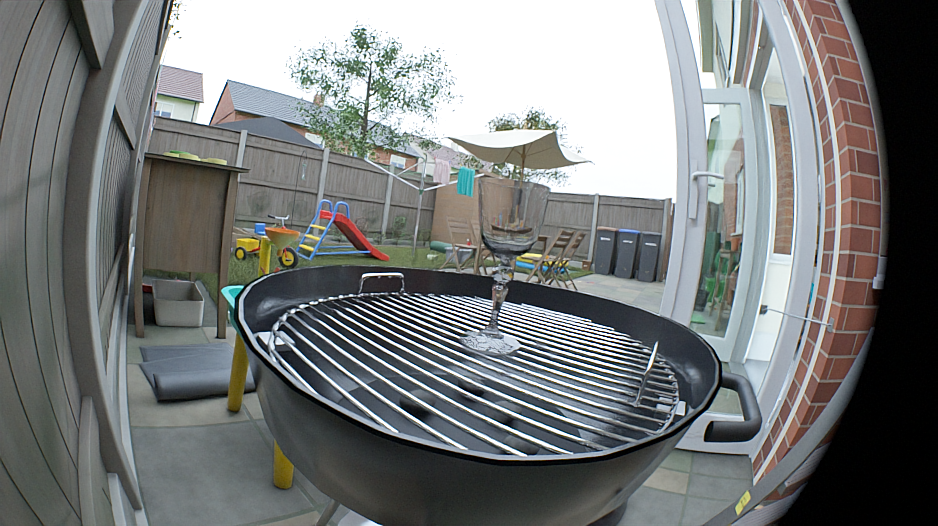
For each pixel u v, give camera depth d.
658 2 0.874
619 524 0.413
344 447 0.126
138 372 1.003
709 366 0.147
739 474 0.290
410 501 0.113
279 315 0.354
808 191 0.399
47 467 0.121
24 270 0.201
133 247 3.096
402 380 0.433
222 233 1.587
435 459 0.104
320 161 6.624
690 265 0.811
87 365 0.384
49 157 0.270
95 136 0.400
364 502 0.128
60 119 0.287
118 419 0.640
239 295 0.259
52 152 0.280
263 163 5.888
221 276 1.576
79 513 0.131
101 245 0.823
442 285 0.543
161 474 0.548
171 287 1.860
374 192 7.512
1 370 0.108
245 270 3.226
